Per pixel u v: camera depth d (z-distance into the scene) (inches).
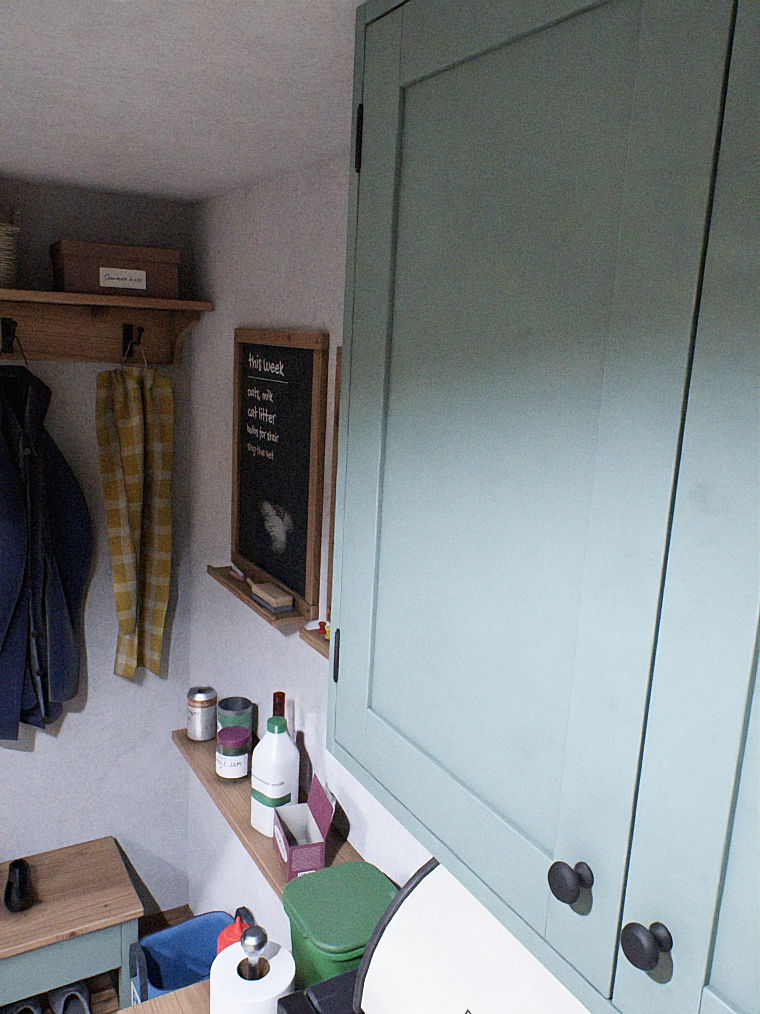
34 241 76.65
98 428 78.85
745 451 16.49
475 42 23.04
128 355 82.01
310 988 34.43
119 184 73.33
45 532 77.73
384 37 27.04
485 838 24.83
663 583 18.64
